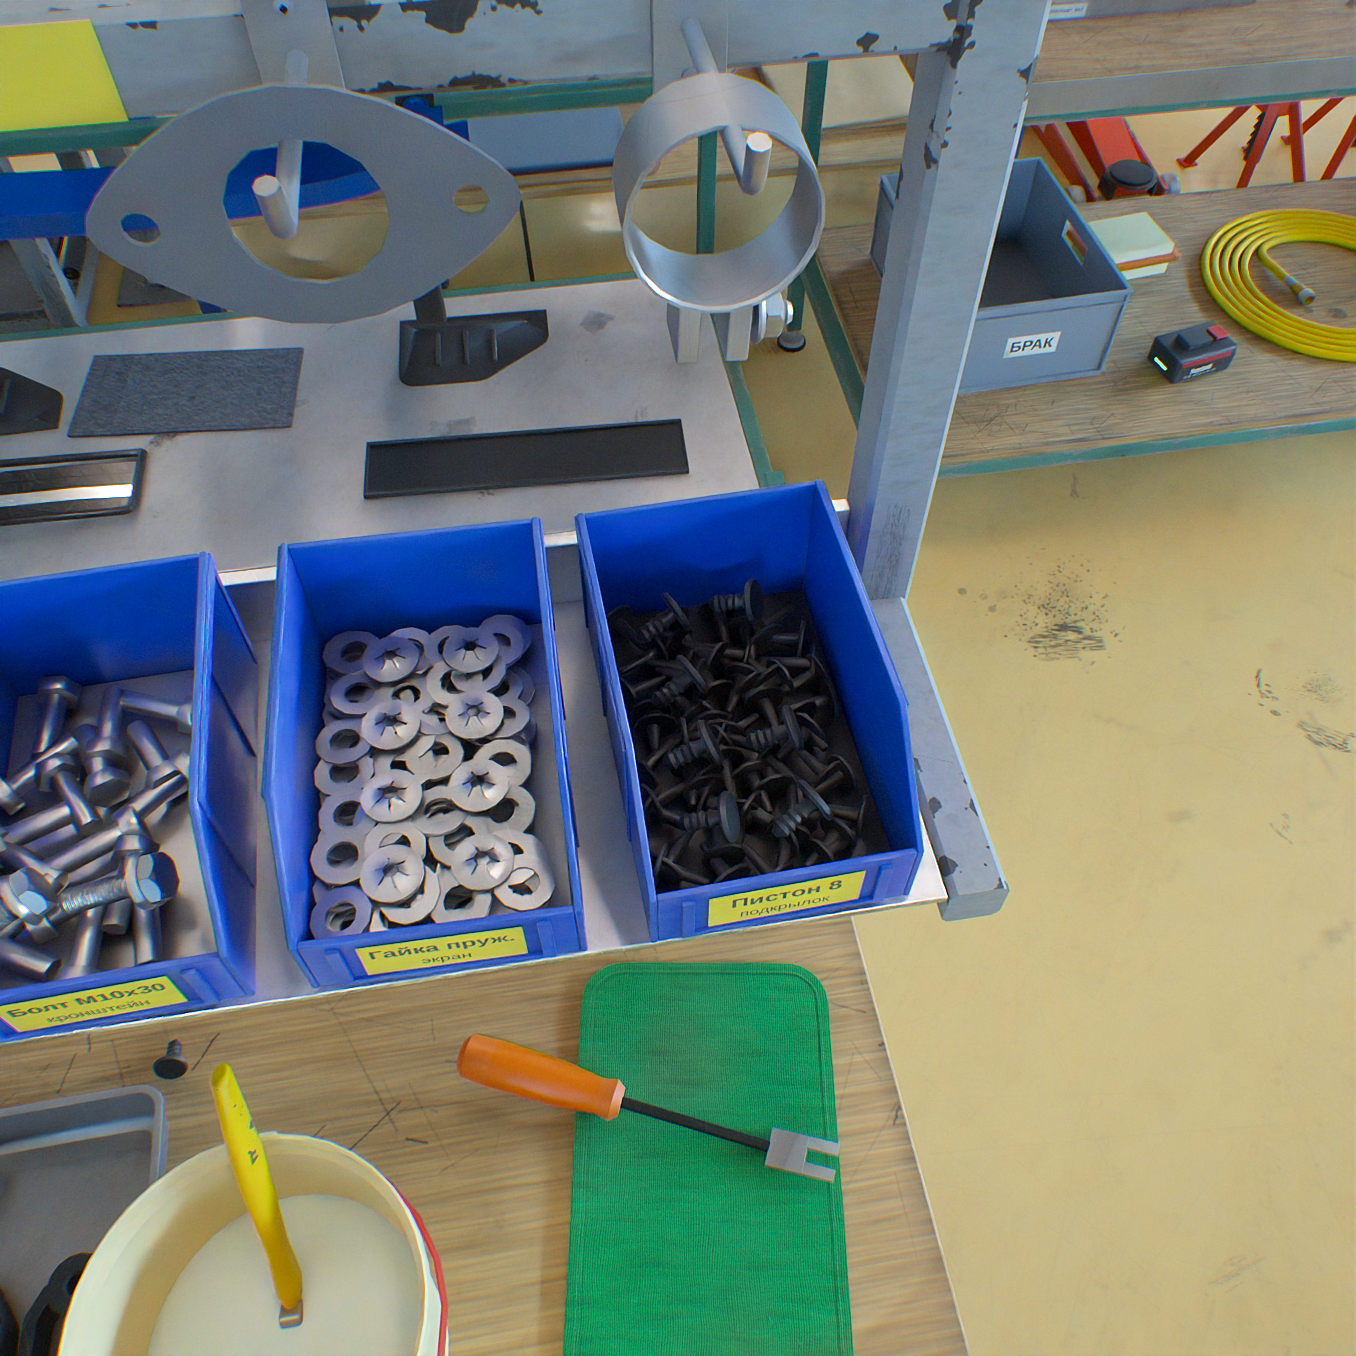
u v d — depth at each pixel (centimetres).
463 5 32.7
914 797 44.4
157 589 49.1
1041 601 207.2
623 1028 74.5
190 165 29.8
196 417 204.6
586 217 274.7
